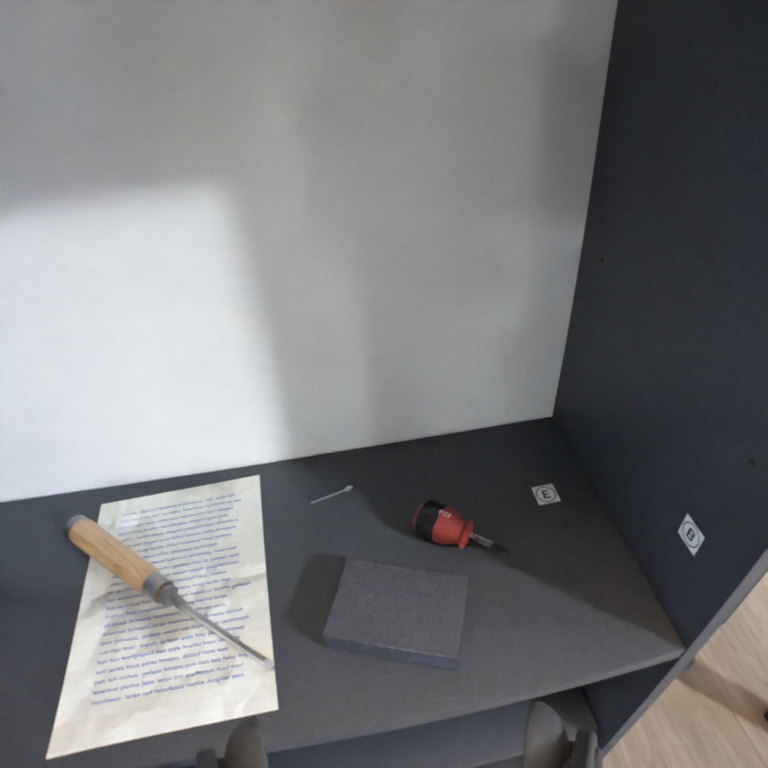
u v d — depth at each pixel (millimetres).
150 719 350
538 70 353
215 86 324
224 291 420
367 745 547
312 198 386
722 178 272
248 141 351
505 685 362
